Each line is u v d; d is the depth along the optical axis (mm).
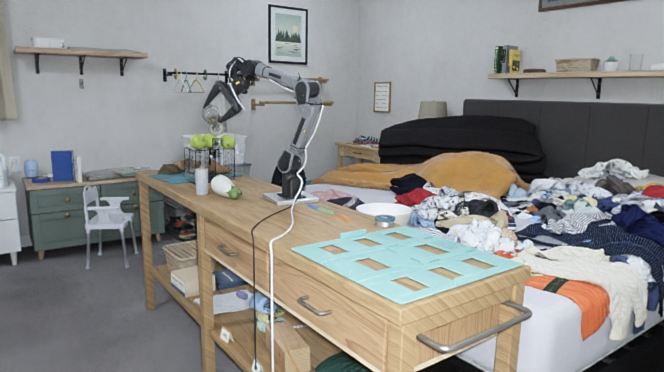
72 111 3623
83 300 2665
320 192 2571
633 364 1446
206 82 4193
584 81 3210
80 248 3553
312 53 4768
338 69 4977
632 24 2935
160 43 3920
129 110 3861
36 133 3507
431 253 1220
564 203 2374
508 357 1172
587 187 2680
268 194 1863
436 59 4234
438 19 4173
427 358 1048
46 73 3486
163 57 3951
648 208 1941
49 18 3442
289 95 4690
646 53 2888
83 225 3375
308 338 1811
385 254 1208
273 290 1366
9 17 3302
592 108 3082
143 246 2494
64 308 2560
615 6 3004
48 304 2604
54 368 1998
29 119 3468
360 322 1047
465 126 3453
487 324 1162
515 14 3575
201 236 1784
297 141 1759
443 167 2779
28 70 3417
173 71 4015
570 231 1971
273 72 1778
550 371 1291
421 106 4066
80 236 3374
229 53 4273
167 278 2373
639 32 2908
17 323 2379
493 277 1080
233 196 1815
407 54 4512
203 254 1799
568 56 3282
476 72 3907
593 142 3097
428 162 2917
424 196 2453
